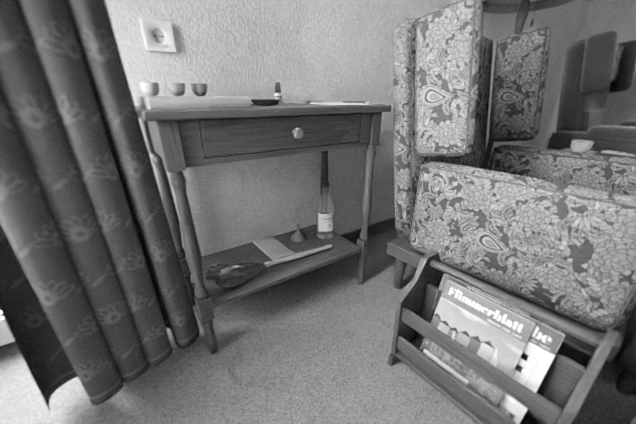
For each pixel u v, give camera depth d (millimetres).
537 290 804
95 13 545
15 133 511
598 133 1543
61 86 535
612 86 1878
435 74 873
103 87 583
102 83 579
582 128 1717
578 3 2275
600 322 717
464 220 911
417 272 812
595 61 1574
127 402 794
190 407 782
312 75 1178
